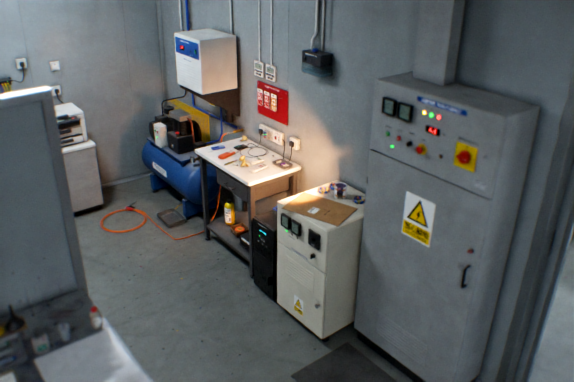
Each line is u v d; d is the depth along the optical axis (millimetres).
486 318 2985
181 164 4959
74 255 2610
